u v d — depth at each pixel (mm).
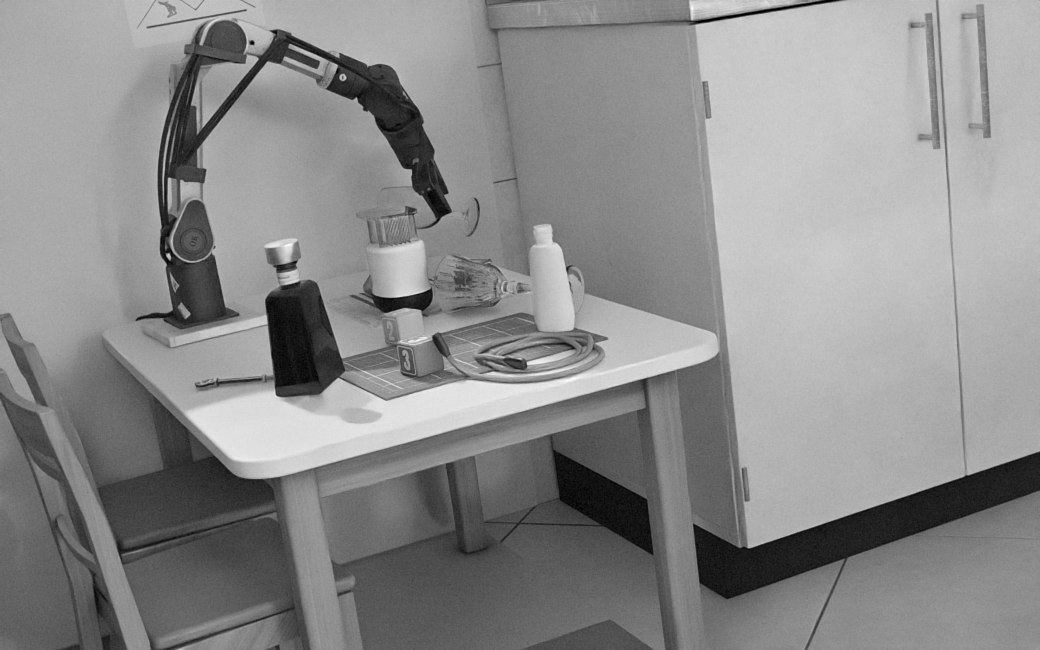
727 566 2210
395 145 2244
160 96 2292
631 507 2448
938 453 2261
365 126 2445
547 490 2713
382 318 1914
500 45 2505
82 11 2222
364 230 2475
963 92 2164
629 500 2449
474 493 2495
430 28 2465
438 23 2470
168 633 1637
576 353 1741
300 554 1611
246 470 1534
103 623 2393
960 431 2273
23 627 2338
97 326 2309
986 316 2257
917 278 2185
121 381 2340
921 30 2112
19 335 2078
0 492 2288
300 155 2405
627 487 2444
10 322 2032
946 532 2355
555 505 2695
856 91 2080
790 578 2265
